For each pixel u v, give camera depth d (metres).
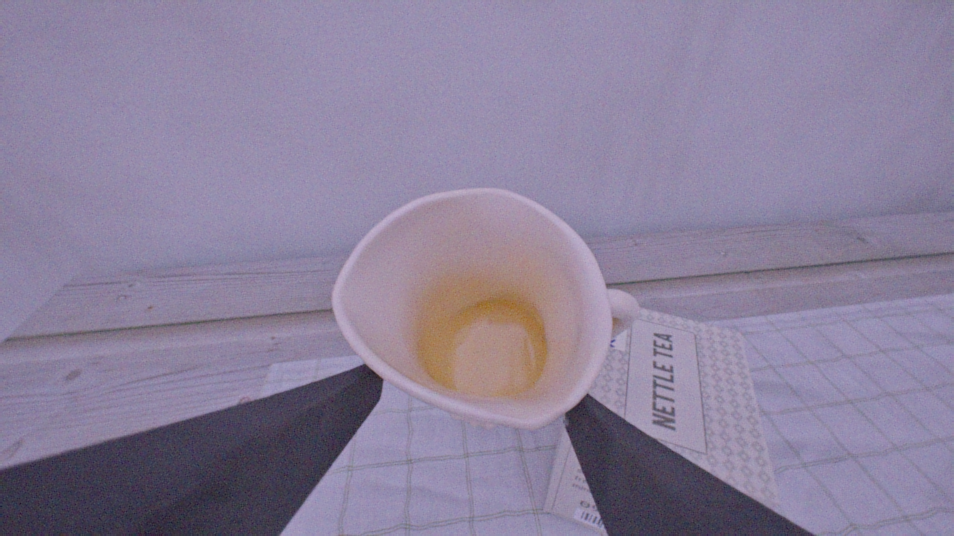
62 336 0.329
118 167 0.370
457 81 0.376
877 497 0.242
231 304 0.365
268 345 0.327
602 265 0.429
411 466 0.250
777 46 0.408
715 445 0.174
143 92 0.338
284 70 0.346
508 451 0.259
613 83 0.402
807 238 0.486
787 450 0.265
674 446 0.174
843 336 0.352
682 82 0.414
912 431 0.279
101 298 0.367
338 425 0.084
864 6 0.399
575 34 0.369
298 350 0.324
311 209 0.428
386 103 0.377
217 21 0.318
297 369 0.307
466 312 0.179
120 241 0.413
